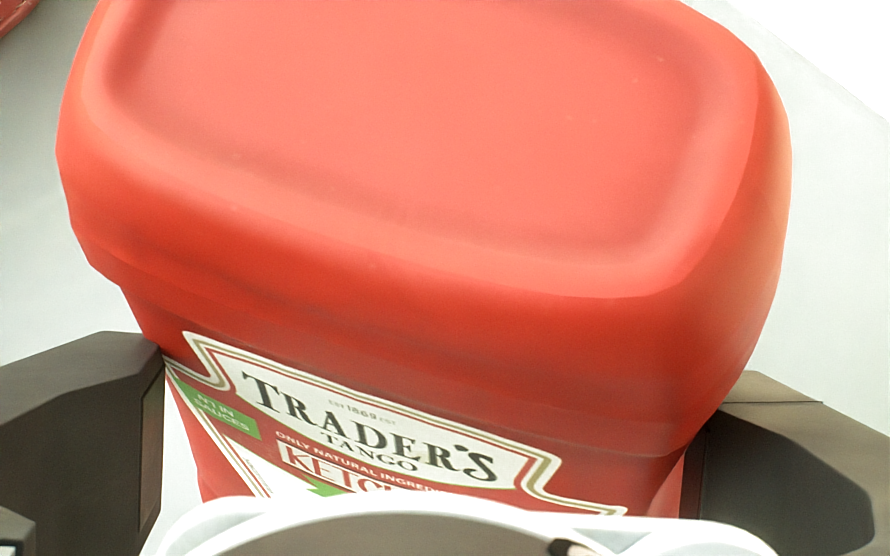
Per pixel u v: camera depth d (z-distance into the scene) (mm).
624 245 173
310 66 184
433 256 172
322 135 180
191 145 179
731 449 207
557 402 181
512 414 186
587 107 181
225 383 221
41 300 357
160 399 225
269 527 123
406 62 184
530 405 183
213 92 183
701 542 127
